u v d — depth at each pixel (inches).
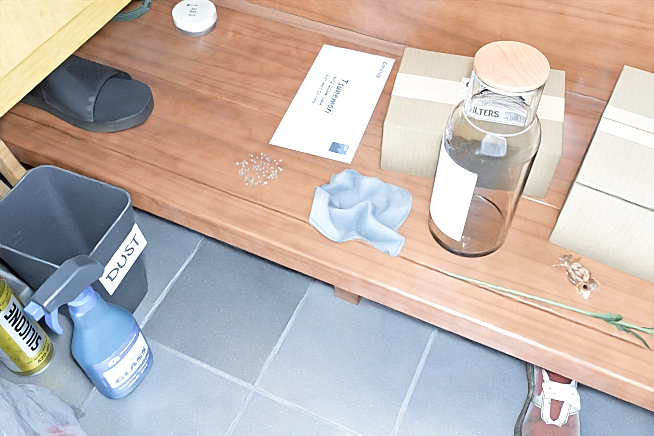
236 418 33.99
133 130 36.12
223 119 36.62
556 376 32.40
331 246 31.11
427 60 34.53
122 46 40.79
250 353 36.21
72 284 27.50
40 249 35.90
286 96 37.79
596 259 30.38
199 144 35.41
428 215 32.25
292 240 31.35
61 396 34.73
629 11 31.83
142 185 33.59
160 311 37.91
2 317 31.05
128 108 35.82
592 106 36.73
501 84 22.97
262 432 33.44
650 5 31.18
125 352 32.24
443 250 30.92
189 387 34.99
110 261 32.48
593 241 29.64
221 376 35.37
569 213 29.13
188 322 37.44
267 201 32.87
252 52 40.34
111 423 33.80
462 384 34.99
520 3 34.00
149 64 39.68
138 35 41.48
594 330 28.28
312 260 30.80
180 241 41.05
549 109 32.09
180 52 40.38
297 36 41.32
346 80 38.53
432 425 33.61
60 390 34.94
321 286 38.90
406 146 32.33
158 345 36.63
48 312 26.93
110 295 33.88
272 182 33.67
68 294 27.54
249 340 36.71
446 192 27.97
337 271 30.50
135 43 40.97
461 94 32.80
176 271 39.64
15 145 35.66
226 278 39.29
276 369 35.60
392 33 39.02
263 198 33.00
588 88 35.98
